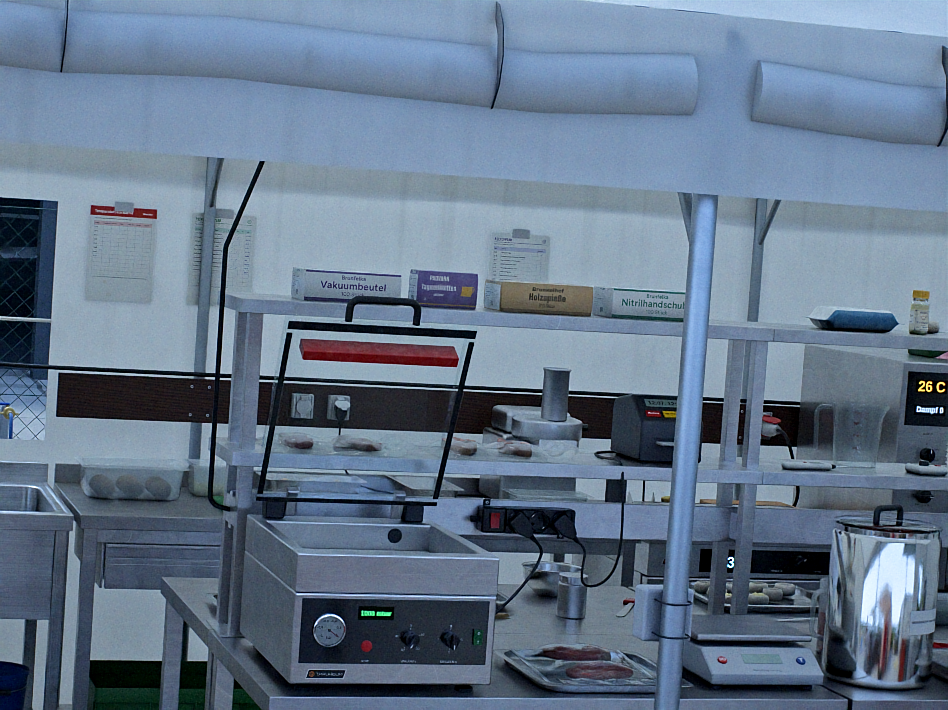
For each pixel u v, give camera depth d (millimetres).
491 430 7384
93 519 6476
